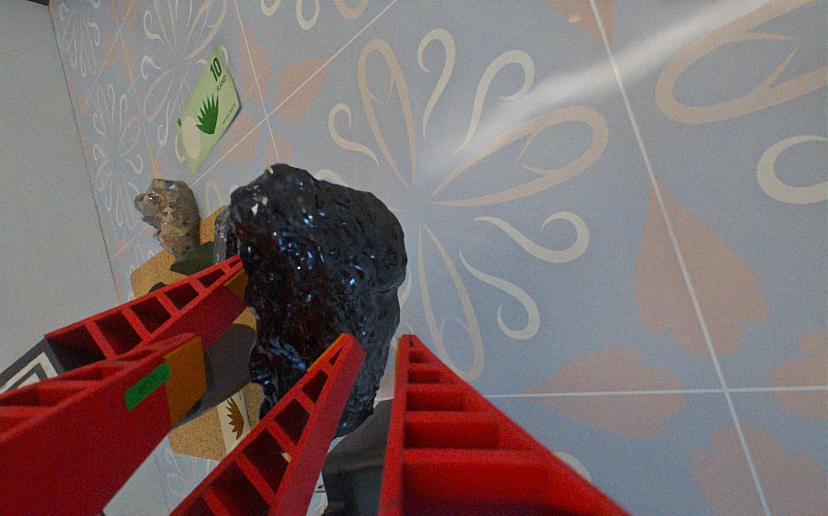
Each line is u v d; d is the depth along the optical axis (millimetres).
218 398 323
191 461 524
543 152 190
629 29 163
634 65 163
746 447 156
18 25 629
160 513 601
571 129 181
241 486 111
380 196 259
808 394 143
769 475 153
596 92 173
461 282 228
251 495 111
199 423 486
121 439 81
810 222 137
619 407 183
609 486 191
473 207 217
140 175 510
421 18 223
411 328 256
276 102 314
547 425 207
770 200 143
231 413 426
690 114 154
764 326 148
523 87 192
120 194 565
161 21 420
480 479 54
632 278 173
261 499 114
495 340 219
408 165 241
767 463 153
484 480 54
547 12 181
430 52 222
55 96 641
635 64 163
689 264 160
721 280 154
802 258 139
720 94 147
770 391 149
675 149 158
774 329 146
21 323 541
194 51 384
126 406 83
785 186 140
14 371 118
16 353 529
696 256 158
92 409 74
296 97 299
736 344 154
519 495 54
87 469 73
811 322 140
